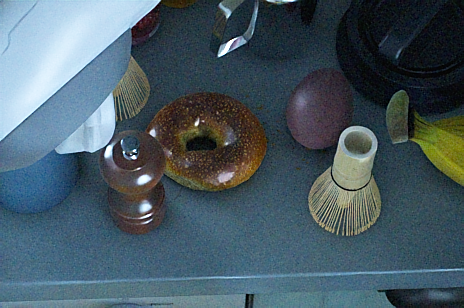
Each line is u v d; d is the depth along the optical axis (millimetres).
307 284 1036
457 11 1115
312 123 1032
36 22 571
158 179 960
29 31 573
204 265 1022
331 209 1049
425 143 1033
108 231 1036
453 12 1118
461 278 1039
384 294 1180
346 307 1207
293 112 1042
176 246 1030
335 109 1034
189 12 1148
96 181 1059
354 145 982
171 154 1046
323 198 1018
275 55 1113
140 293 1039
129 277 1015
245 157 1040
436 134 1033
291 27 1077
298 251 1029
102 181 1059
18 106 582
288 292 1051
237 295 1105
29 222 1039
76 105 601
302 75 1115
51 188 1014
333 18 1147
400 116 1008
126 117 1084
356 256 1028
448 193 1058
